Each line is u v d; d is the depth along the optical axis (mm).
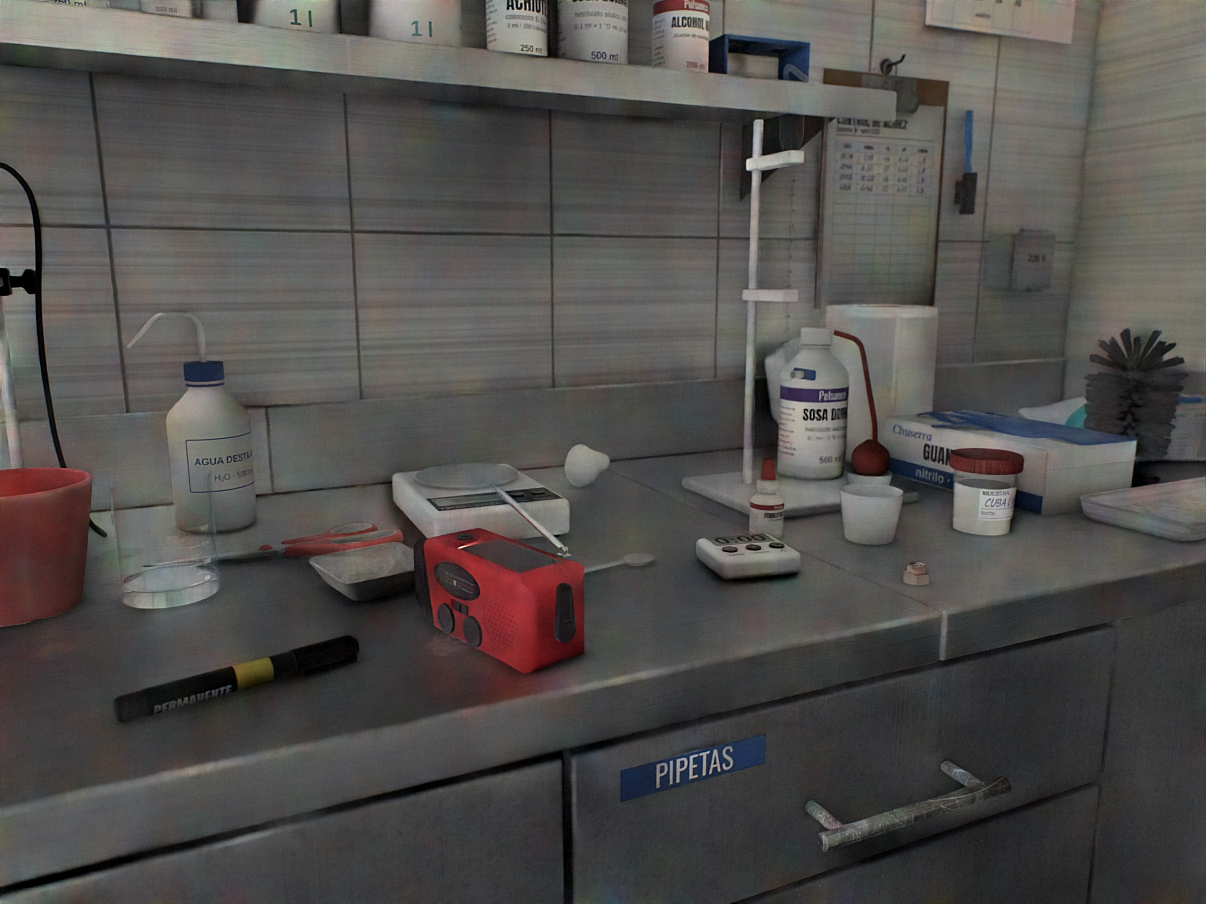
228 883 485
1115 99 1464
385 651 607
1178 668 819
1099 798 806
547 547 837
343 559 750
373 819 513
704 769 607
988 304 1487
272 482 1042
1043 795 766
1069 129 1494
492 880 554
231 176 987
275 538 869
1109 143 1479
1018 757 744
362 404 1068
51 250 929
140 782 456
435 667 582
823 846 612
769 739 628
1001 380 1501
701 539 792
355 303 1065
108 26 737
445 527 814
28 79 897
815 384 1024
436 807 529
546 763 556
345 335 1065
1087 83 1493
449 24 907
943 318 1451
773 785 637
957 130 1397
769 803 638
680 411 1253
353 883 515
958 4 1342
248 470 901
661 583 739
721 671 597
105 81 924
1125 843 832
